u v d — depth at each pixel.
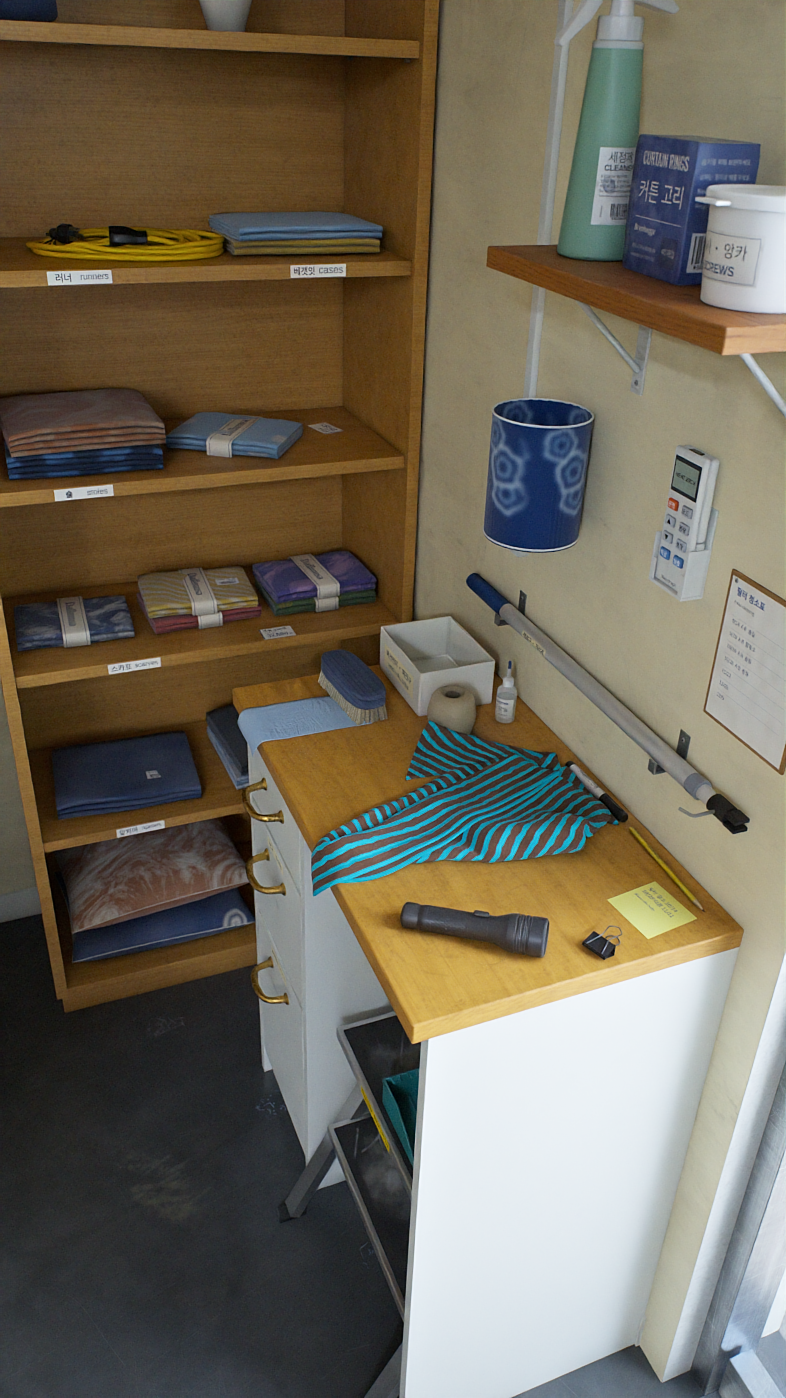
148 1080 2.091
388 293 1.841
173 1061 2.132
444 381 1.772
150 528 2.123
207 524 2.164
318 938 1.605
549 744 1.584
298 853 1.544
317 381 2.108
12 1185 1.887
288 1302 1.728
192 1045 2.168
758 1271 1.485
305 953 1.610
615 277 1.037
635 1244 1.532
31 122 1.722
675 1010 1.284
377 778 1.493
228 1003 2.268
